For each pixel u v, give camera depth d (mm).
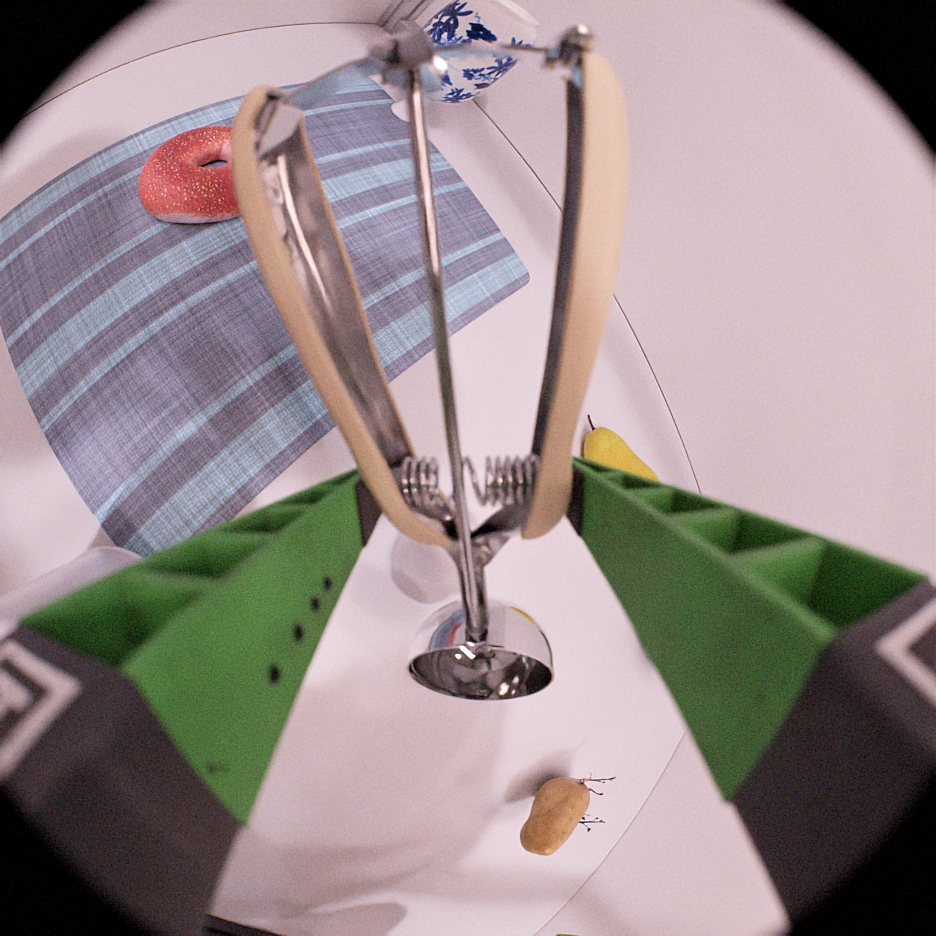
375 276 233
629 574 59
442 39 155
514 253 312
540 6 178
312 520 59
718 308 334
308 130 202
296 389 202
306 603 53
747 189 227
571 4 163
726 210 257
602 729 348
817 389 301
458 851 231
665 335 400
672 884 267
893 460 258
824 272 224
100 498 134
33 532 107
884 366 221
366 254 230
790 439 361
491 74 189
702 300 341
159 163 122
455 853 229
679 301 360
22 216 79
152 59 103
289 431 198
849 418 286
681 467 472
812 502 380
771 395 350
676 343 397
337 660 203
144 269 146
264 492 190
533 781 286
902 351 195
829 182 161
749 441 406
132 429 147
